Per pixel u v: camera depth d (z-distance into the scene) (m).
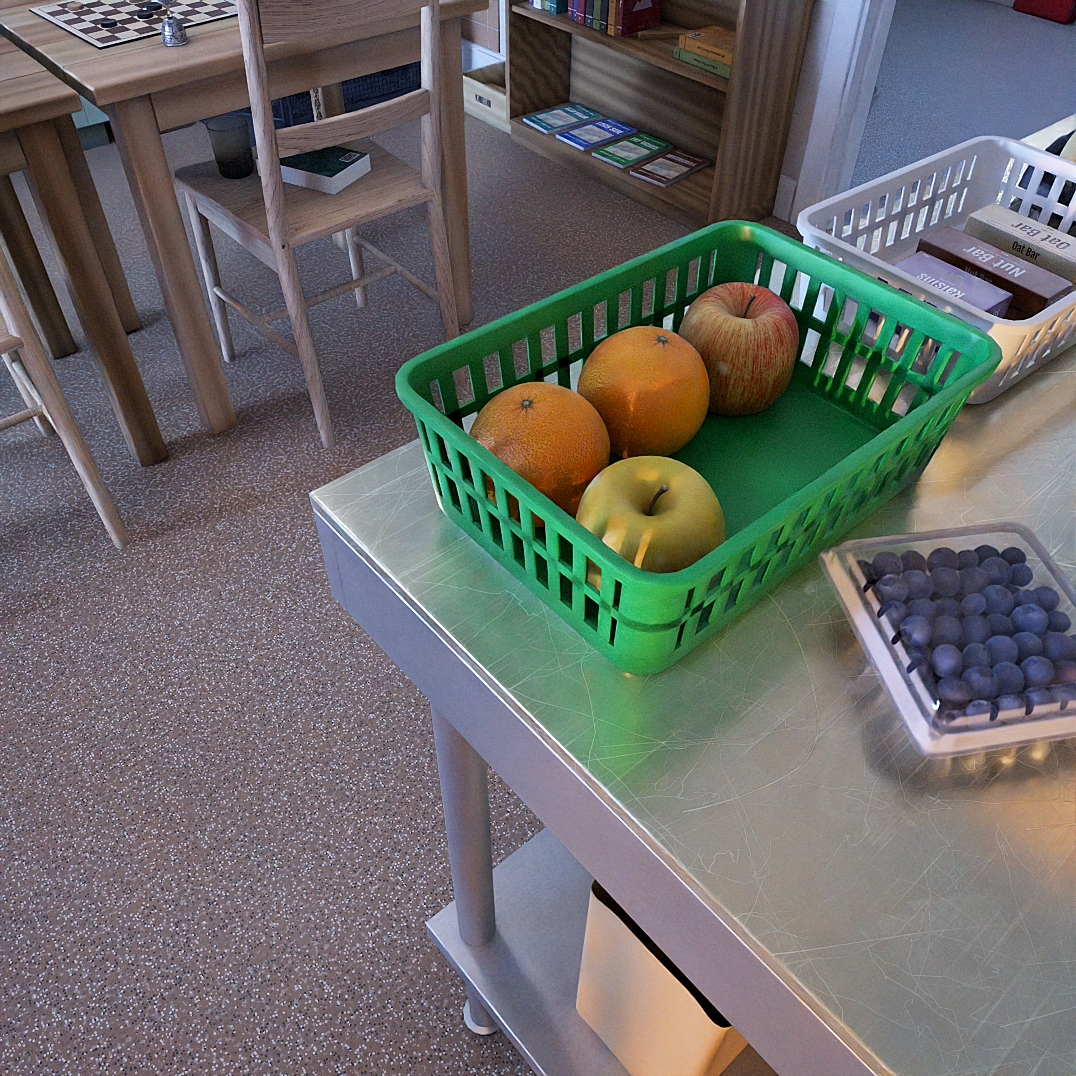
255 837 1.330
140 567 1.695
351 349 2.194
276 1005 1.170
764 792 0.399
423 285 2.025
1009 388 0.608
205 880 1.284
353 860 1.309
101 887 1.273
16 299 1.388
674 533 0.416
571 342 2.227
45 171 1.448
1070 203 0.707
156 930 1.233
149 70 1.443
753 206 2.624
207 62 1.482
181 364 2.143
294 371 2.129
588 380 0.513
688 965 0.420
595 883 0.704
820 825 0.388
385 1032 1.150
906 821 0.390
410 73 3.475
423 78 1.641
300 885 1.282
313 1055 1.130
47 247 2.525
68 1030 1.142
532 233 2.608
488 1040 1.146
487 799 0.749
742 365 0.535
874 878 0.372
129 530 1.762
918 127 3.206
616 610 0.407
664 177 2.675
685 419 0.507
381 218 2.659
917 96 3.417
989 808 0.394
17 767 1.401
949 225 0.758
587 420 0.468
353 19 1.453
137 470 1.882
